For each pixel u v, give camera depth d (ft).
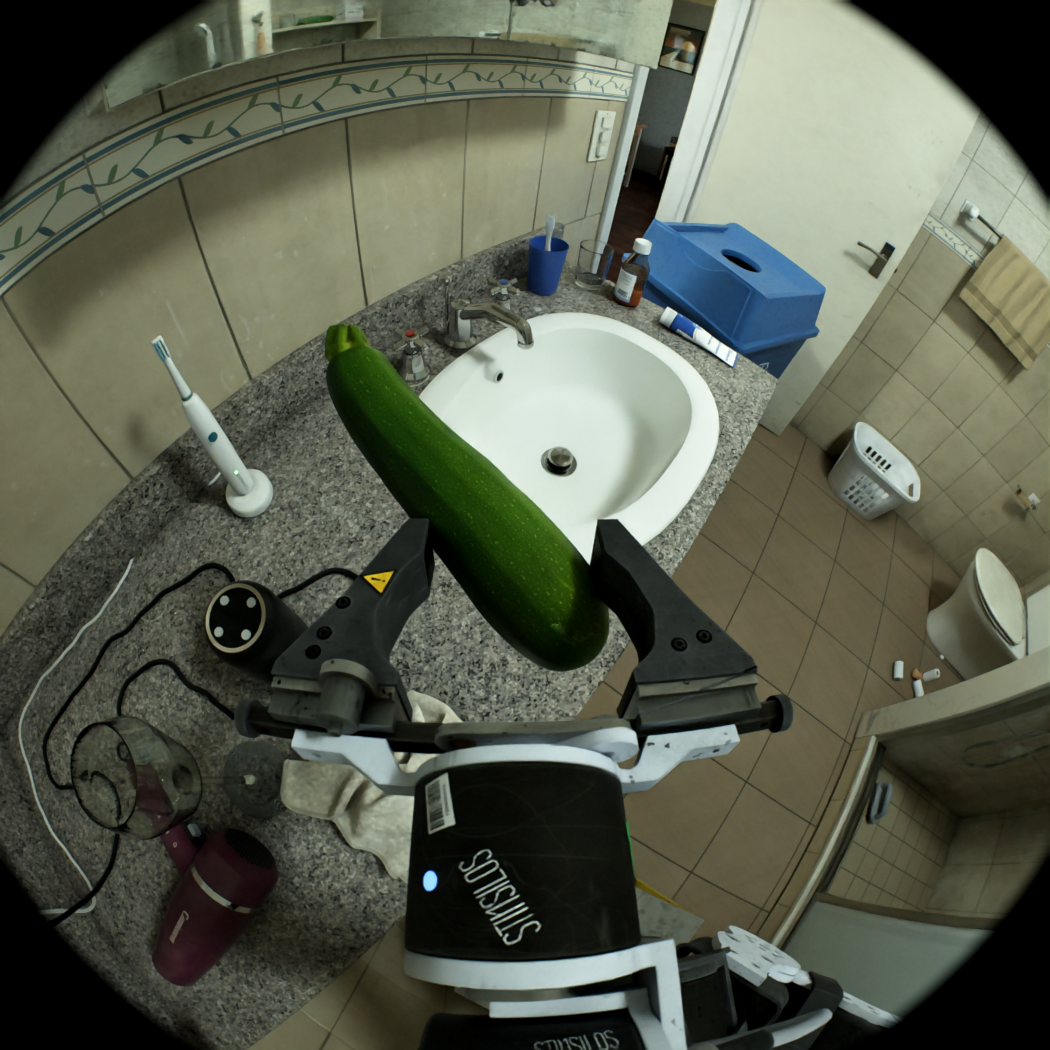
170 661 1.228
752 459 5.804
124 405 1.099
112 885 0.740
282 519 1.585
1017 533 3.988
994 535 4.382
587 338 2.379
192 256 1.003
